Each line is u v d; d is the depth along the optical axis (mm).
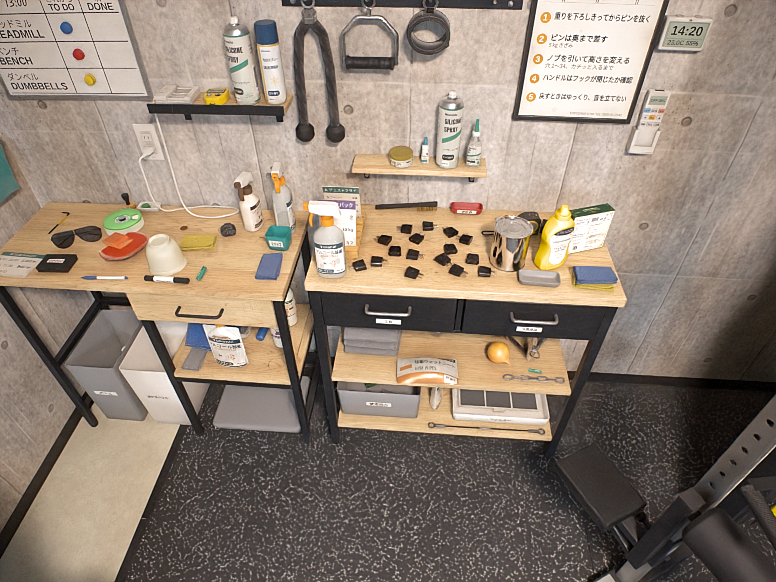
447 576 1620
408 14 1262
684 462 1896
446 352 1759
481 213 1616
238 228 1620
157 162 1620
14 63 1418
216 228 1622
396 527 1736
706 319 1879
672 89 1327
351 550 1682
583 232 1419
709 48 1250
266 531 1729
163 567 1643
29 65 1419
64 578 1616
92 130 1559
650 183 1521
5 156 1542
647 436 1980
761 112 1345
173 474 1883
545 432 1842
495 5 1228
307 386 2138
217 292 1406
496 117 1425
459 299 1395
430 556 1666
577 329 1418
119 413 2017
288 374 1720
